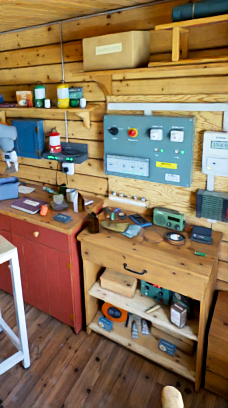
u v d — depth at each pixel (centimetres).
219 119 164.2
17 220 218.0
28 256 220.7
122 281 197.4
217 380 163.8
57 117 232.2
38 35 223.7
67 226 191.5
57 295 212.0
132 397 170.7
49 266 209.4
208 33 158.4
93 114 212.4
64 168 233.6
